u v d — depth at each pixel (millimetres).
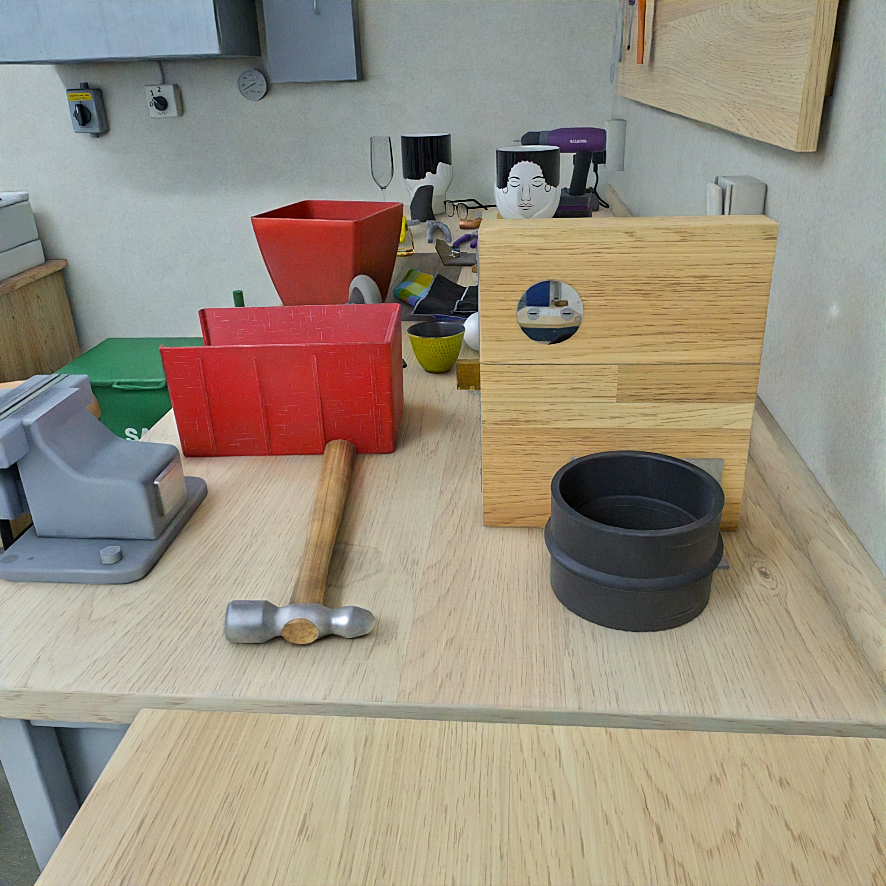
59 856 365
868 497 578
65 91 2474
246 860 360
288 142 2479
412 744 419
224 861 360
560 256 615
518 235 612
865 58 589
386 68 2367
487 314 639
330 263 1267
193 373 828
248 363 822
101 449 711
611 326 635
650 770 399
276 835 371
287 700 533
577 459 641
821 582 630
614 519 674
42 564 663
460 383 683
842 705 510
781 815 372
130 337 2798
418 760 409
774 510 732
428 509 754
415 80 2373
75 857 364
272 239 1277
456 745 417
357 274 1266
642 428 668
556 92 2353
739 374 642
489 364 658
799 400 725
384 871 353
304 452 866
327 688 539
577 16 2267
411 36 2325
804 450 711
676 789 388
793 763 400
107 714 553
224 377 830
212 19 2034
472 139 2428
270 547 703
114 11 2047
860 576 556
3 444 629
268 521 744
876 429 566
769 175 821
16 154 2568
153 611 624
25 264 2539
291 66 2302
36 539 700
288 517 749
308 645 581
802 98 638
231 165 2523
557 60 2318
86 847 369
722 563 653
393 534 716
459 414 959
